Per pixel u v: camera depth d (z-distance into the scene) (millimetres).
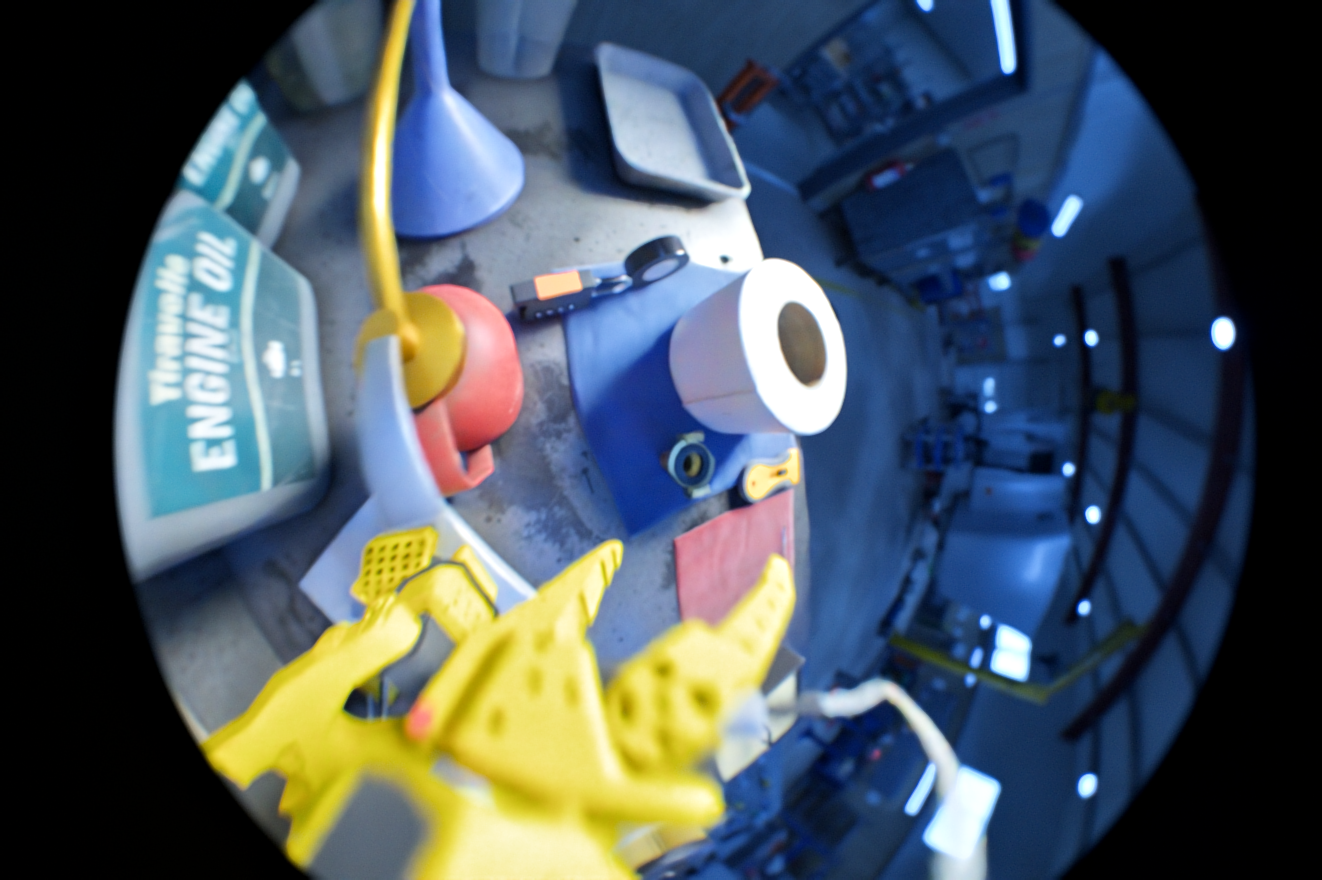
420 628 65
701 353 215
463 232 151
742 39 482
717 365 203
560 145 182
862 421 2402
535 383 200
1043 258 2127
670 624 273
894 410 3013
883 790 2201
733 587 319
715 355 201
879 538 2902
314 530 96
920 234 1422
